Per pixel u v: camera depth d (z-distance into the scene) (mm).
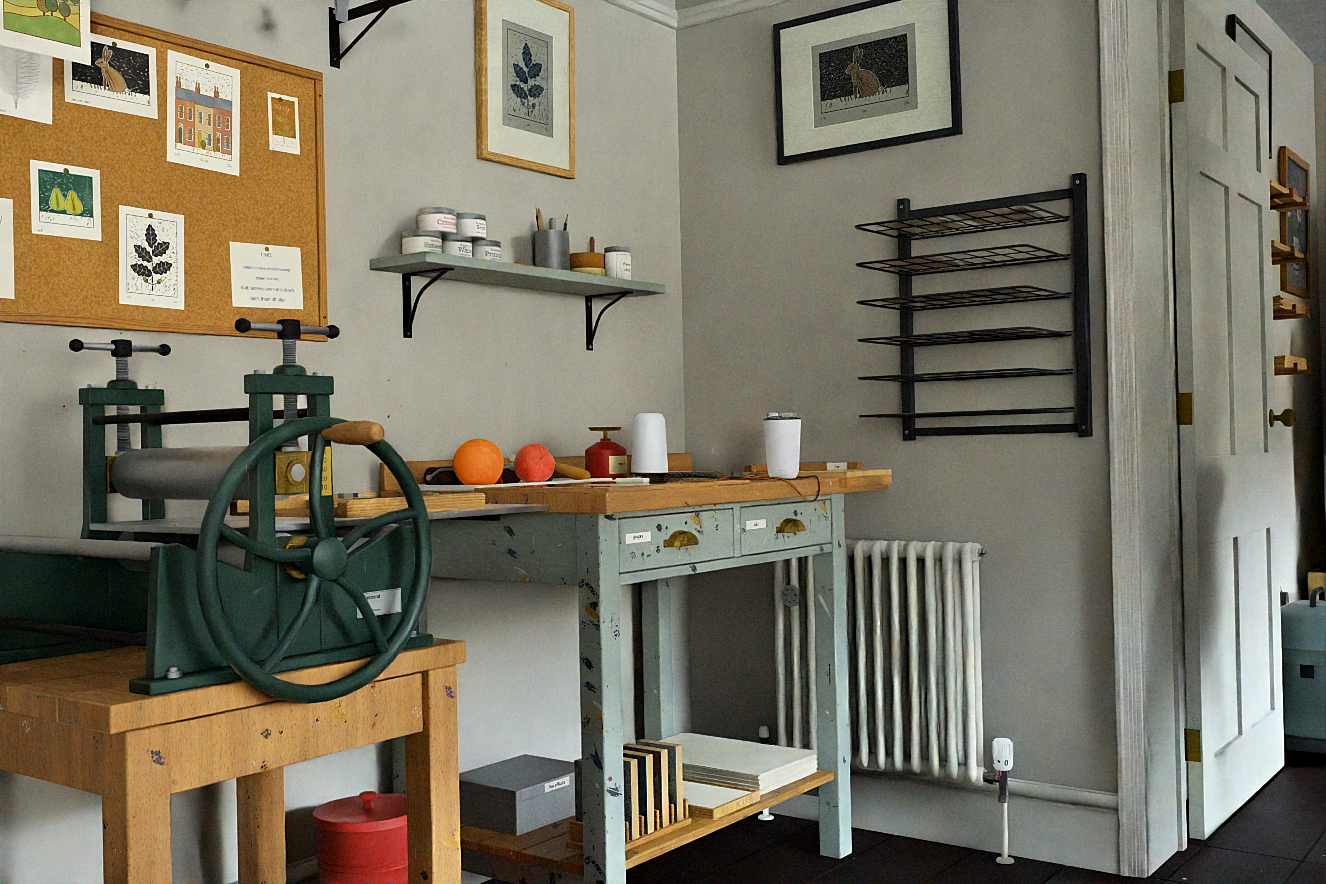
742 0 3438
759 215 3437
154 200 2310
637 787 2504
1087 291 2905
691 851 3098
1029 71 2995
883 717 3129
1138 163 2900
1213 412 3248
